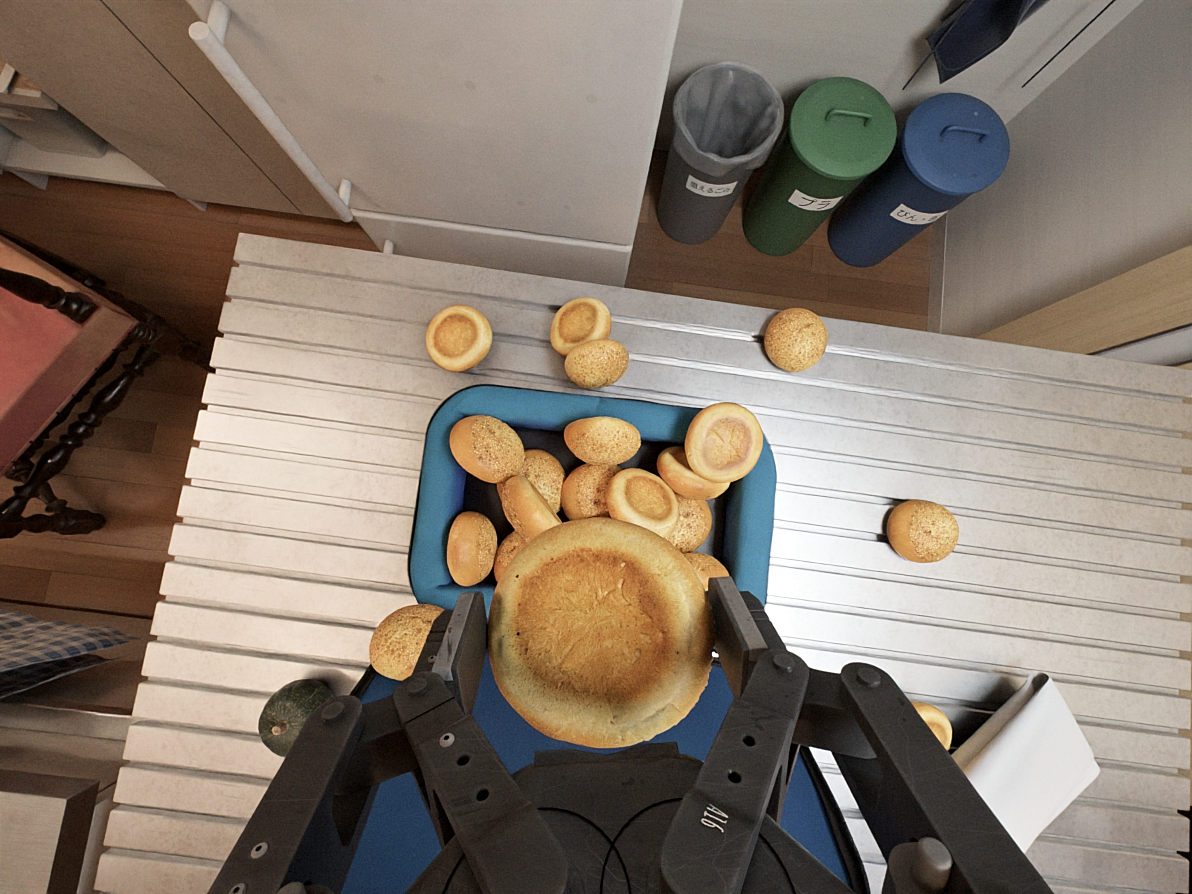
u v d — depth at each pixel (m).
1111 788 0.561
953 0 1.051
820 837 0.327
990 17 0.974
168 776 0.533
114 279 1.485
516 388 0.502
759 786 0.091
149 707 0.539
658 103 0.613
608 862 0.086
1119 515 0.593
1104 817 0.558
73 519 1.315
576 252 0.992
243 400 0.575
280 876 0.086
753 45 1.202
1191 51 0.909
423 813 0.314
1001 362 0.608
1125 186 0.997
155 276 1.490
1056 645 0.576
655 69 0.564
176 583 0.553
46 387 1.040
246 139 1.128
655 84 0.584
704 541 0.536
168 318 1.479
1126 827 0.558
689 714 0.417
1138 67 1.001
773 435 0.590
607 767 0.103
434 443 0.484
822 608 0.584
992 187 1.352
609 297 0.601
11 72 1.065
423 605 0.450
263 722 0.497
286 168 1.218
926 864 0.084
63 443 1.172
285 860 0.088
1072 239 1.097
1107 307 0.956
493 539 0.491
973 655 0.572
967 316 1.384
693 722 0.409
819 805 0.348
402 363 0.587
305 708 0.501
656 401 0.590
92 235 1.497
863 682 0.118
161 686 0.543
